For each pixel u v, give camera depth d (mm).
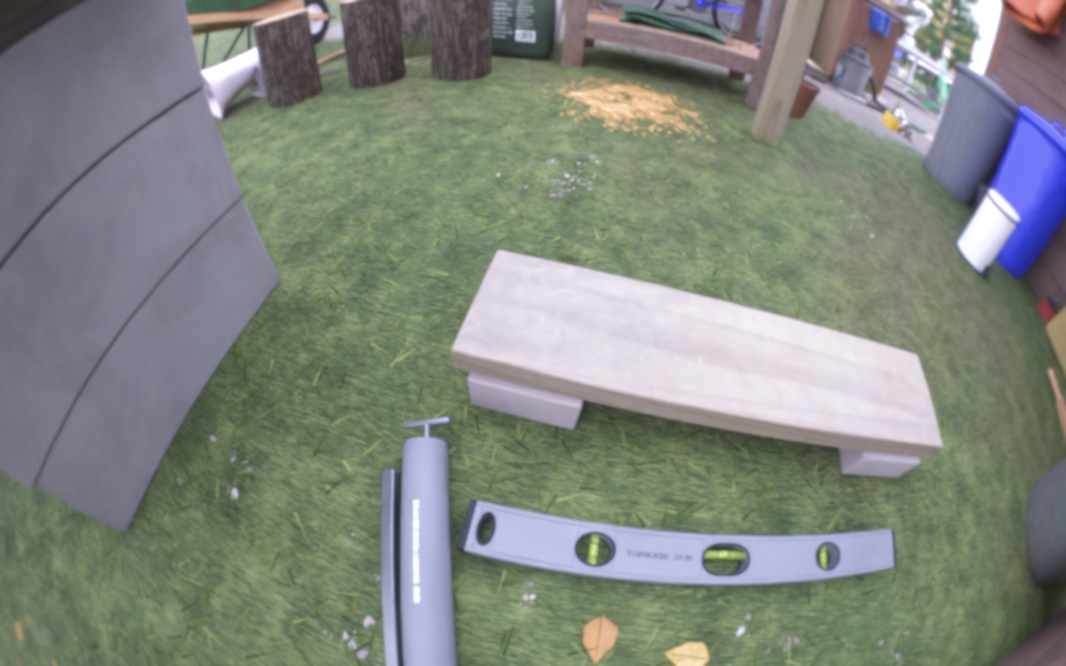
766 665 284
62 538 260
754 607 339
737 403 418
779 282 706
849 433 386
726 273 709
